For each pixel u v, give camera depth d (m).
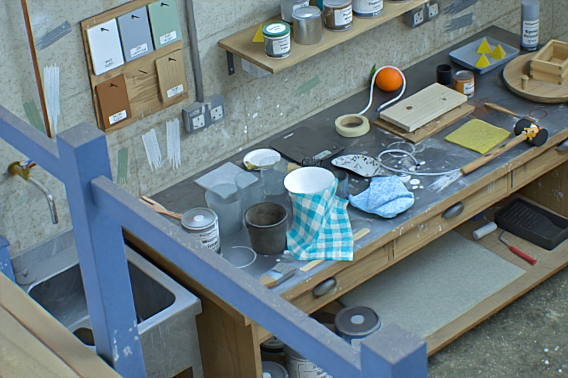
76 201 2.176
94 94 4.047
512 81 4.705
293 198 4.051
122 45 4.035
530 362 4.811
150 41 4.089
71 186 2.168
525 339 4.920
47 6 3.840
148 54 4.126
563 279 5.201
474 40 5.087
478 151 4.410
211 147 4.459
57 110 3.995
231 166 4.463
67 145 2.116
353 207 4.203
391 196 4.128
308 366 4.364
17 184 4.001
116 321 2.294
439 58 4.989
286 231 4.023
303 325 1.787
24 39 3.831
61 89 3.978
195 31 4.199
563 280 5.195
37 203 4.075
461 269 4.945
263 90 4.518
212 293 3.898
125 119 4.135
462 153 4.416
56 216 3.867
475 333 4.973
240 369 4.058
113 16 3.987
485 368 4.805
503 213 5.166
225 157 4.518
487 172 4.307
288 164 4.406
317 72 4.655
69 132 2.140
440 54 5.015
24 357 2.244
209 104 4.325
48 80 3.935
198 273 1.962
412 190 4.256
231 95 4.432
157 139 4.293
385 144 4.505
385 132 4.571
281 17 4.409
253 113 4.527
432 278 4.914
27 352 2.254
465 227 5.177
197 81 4.287
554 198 5.188
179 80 4.222
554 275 5.227
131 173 4.274
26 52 3.851
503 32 5.122
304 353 1.801
